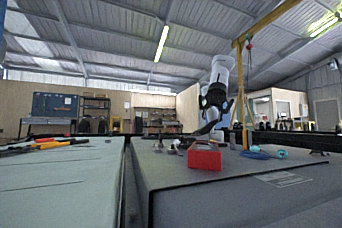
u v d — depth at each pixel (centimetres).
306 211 17.4
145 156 43.3
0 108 473.0
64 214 16.1
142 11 366.8
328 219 15.9
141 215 25.8
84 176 27.8
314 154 297.0
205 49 522.6
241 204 18.6
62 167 33.3
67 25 379.6
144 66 586.7
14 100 488.4
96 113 581.2
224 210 17.2
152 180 24.7
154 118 673.4
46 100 521.2
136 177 41.6
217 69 53.6
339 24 423.5
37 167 33.0
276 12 291.0
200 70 651.6
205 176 27.0
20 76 523.1
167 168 31.6
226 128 148.2
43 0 326.6
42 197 19.7
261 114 915.0
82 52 485.1
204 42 486.8
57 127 526.9
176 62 580.4
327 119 621.8
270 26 445.5
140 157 41.8
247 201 19.4
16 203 18.2
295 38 505.1
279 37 494.2
